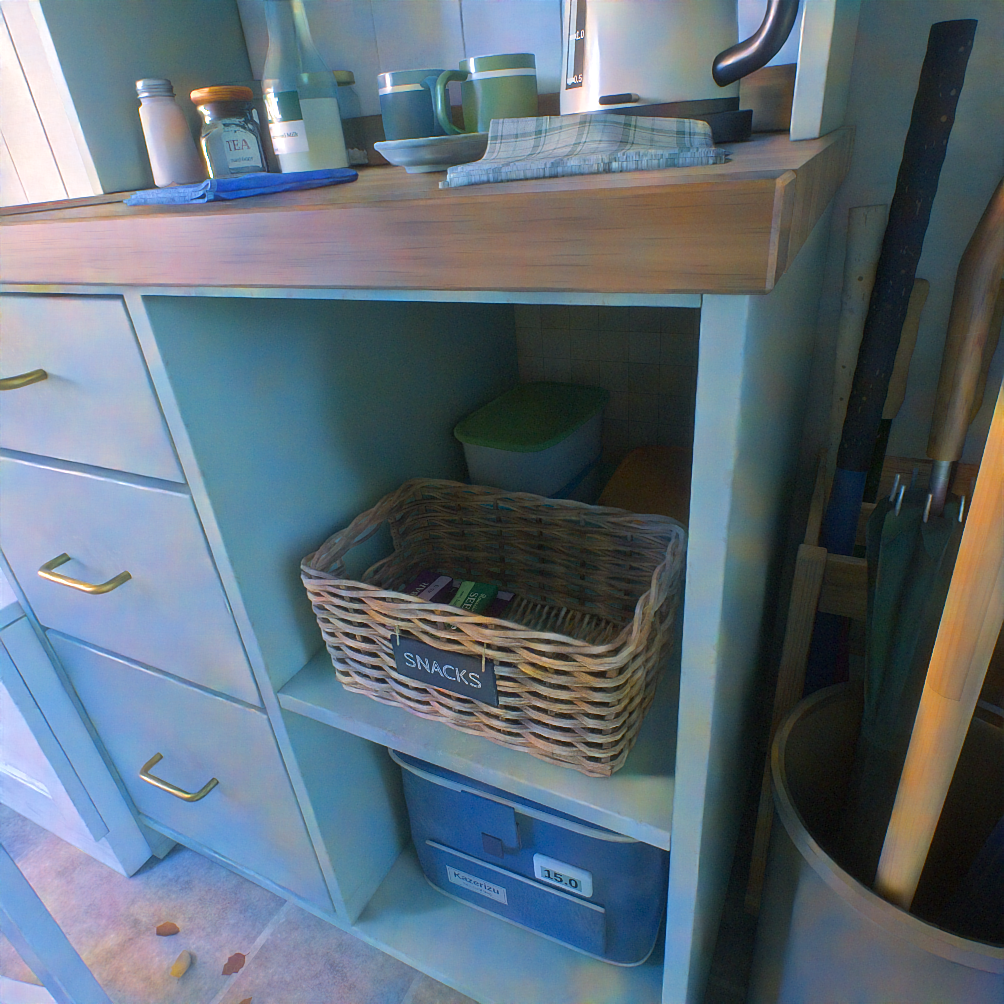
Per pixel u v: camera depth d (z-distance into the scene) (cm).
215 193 42.3
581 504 62.4
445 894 82.8
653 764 52.2
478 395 89.2
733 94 56.2
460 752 54.9
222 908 95.2
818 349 80.7
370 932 80.2
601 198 26.3
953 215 69.1
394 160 52.4
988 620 30.0
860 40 66.0
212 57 90.3
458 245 29.9
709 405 31.3
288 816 74.3
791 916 51.4
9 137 124.6
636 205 25.8
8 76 117.6
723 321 29.3
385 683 58.9
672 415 91.6
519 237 28.5
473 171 35.0
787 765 53.6
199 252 37.1
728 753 56.3
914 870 41.2
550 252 28.2
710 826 51.0
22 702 82.6
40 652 83.7
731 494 33.0
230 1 91.4
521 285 29.5
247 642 60.5
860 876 58.5
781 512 72.8
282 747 67.0
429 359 77.6
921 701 35.0
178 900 96.8
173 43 85.1
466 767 54.5
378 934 79.9
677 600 59.7
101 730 88.3
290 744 66.0
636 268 26.9
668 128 40.4
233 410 53.7
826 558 61.4
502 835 69.4
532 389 87.1
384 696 59.9
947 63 49.2
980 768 55.5
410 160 51.5
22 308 52.3
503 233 28.7
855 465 62.6
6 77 117.9
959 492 75.3
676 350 87.2
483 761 53.9
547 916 73.8
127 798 96.3
